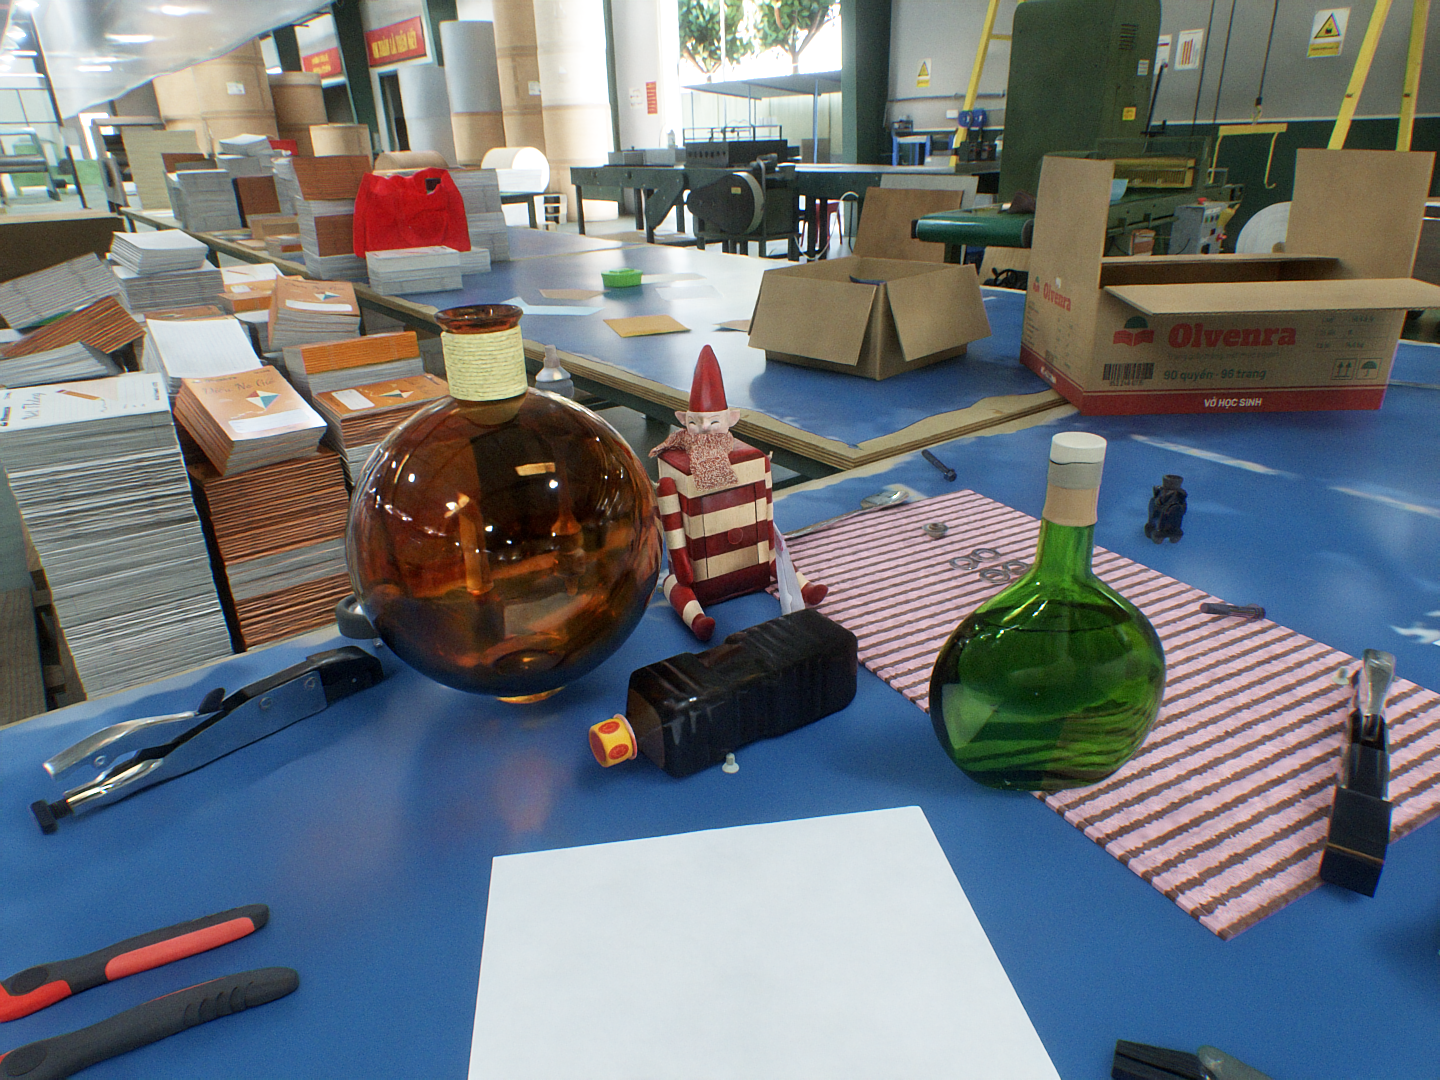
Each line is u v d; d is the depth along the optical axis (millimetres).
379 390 1893
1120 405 1428
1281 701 713
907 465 1248
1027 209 3651
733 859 579
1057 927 523
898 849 583
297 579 1812
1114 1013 472
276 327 2067
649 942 521
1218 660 769
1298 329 1376
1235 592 887
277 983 490
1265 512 1064
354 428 1782
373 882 571
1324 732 676
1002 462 1248
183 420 1780
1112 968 497
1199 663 766
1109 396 1423
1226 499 1104
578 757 680
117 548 1600
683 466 833
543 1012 481
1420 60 6297
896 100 10550
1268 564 940
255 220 4385
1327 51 7191
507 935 529
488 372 648
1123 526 1039
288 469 1748
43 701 1924
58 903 562
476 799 640
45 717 749
